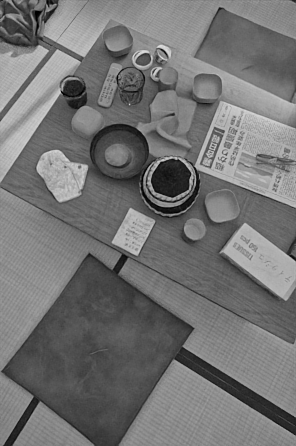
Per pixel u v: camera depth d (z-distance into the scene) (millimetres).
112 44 1092
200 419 1147
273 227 967
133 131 986
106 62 1082
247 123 1034
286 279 884
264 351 1201
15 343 1194
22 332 1203
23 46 1474
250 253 898
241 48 1432
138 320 1168
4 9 1463
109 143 1006
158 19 1519
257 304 917
